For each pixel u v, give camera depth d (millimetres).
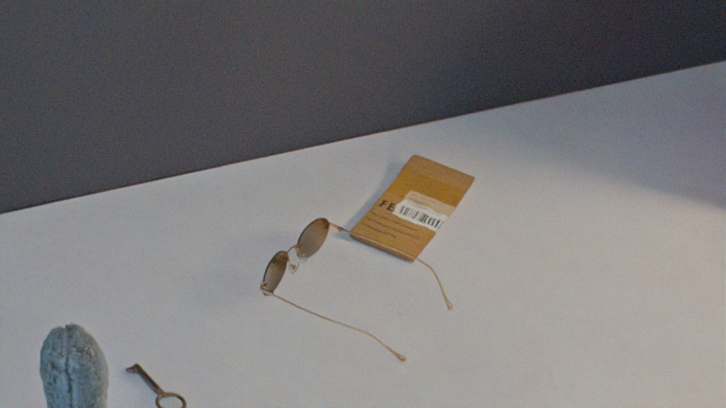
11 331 1579
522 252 1818
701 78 2182
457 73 1967
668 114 2096
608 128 2044
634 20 2087
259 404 1564
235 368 1596
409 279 1748
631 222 1899
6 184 1697
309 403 1577
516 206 1883
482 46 1965
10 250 1670
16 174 1698
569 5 2008
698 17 2152
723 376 1714
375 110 1927
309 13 1796
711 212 1943
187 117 1781
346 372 1620
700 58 2199
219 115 1804
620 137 2034
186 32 1720
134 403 1535
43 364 1170
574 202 1909
